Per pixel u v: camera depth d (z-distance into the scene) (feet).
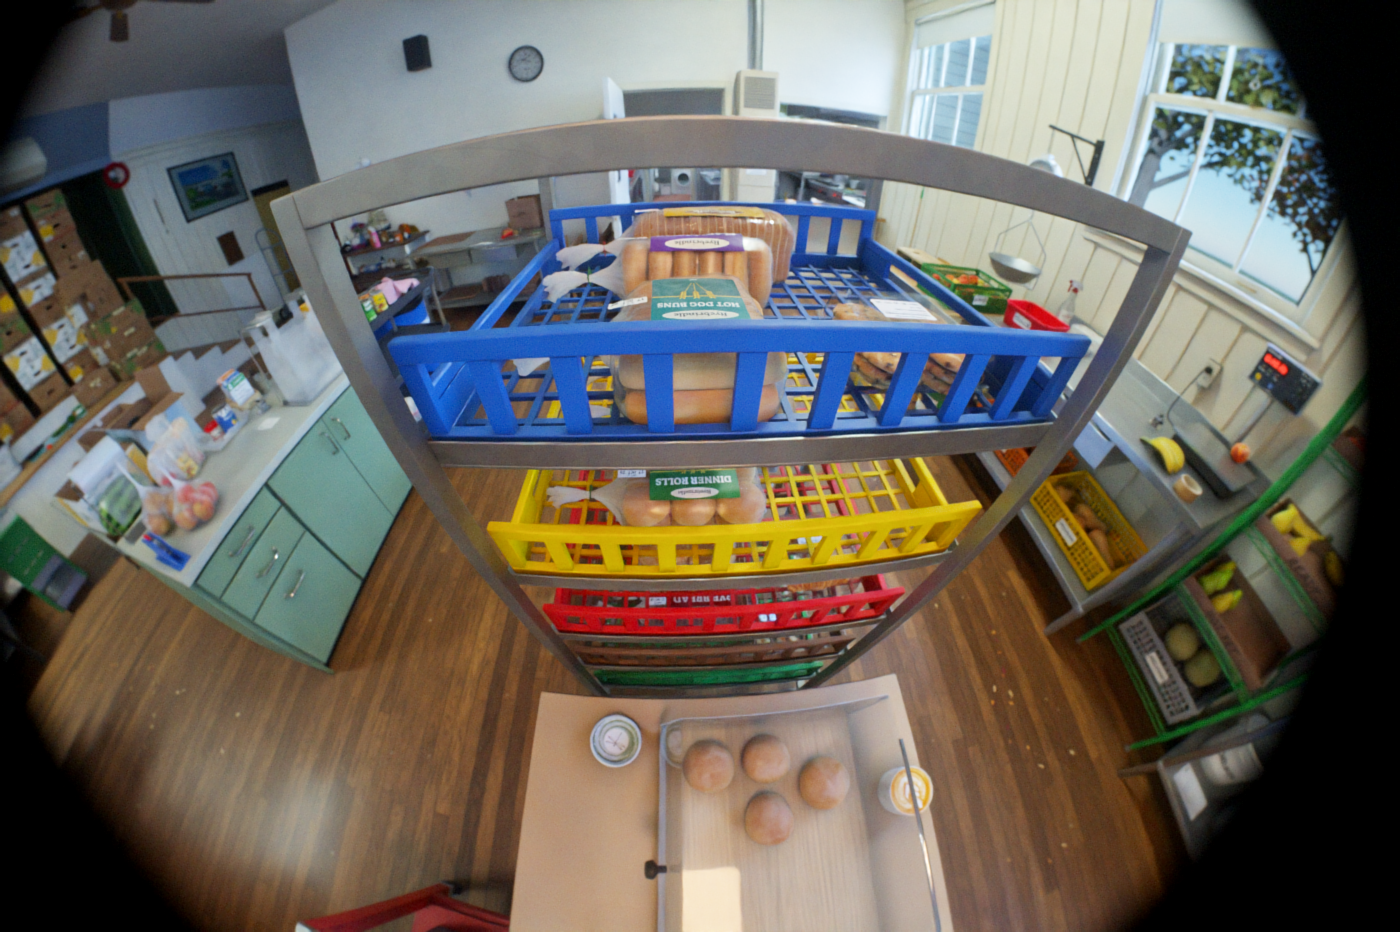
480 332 0.868
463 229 12.306
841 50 8.548
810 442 1.013
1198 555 1.895
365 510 4.827
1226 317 2.109
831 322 0.846
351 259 12.411
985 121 6.072
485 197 11.639
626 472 1.760
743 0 7.878
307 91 8.404
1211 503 1.818
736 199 11.168
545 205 2.239
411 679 3.802
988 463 5.317
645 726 1.910
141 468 2.924
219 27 4.746
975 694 3.286
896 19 7.665
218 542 2.378
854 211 2.144
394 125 9.749
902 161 0.501
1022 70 4.632
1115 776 1.818
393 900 1.317
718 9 8.092
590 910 1.056
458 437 1.064
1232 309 1.995
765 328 0.836
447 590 4.899
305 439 3.800
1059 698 2.870
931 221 8.993
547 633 1.921
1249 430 1.749
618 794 1.584
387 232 11.687
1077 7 2.885
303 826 2.025
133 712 2.041
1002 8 4.384
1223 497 1.808
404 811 2.518
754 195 10.938
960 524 1.412
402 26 7.747
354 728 3.146
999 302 6.408
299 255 0.585
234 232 11.613
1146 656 2.263
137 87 4.451
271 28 6.351
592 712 1.977
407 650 4.108
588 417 1.015
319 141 9.616
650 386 0.947
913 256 8.122
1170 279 0.535
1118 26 2.365
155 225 7.633
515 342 0.862
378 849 2.104
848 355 0.881
